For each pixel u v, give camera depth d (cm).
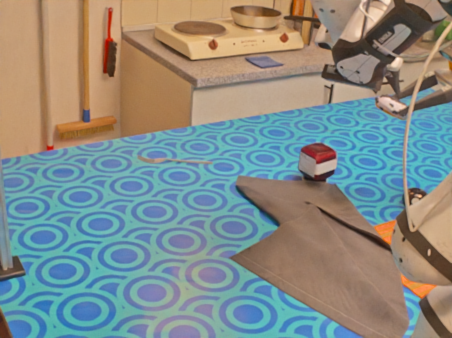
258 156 172.4
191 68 204.1
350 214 145.5
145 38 232.7
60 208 141.1
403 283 123.9
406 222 73.5
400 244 74.3
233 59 216.1
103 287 117.1
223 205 147.6
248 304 115.8
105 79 245.1
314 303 116.9
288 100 221.7
